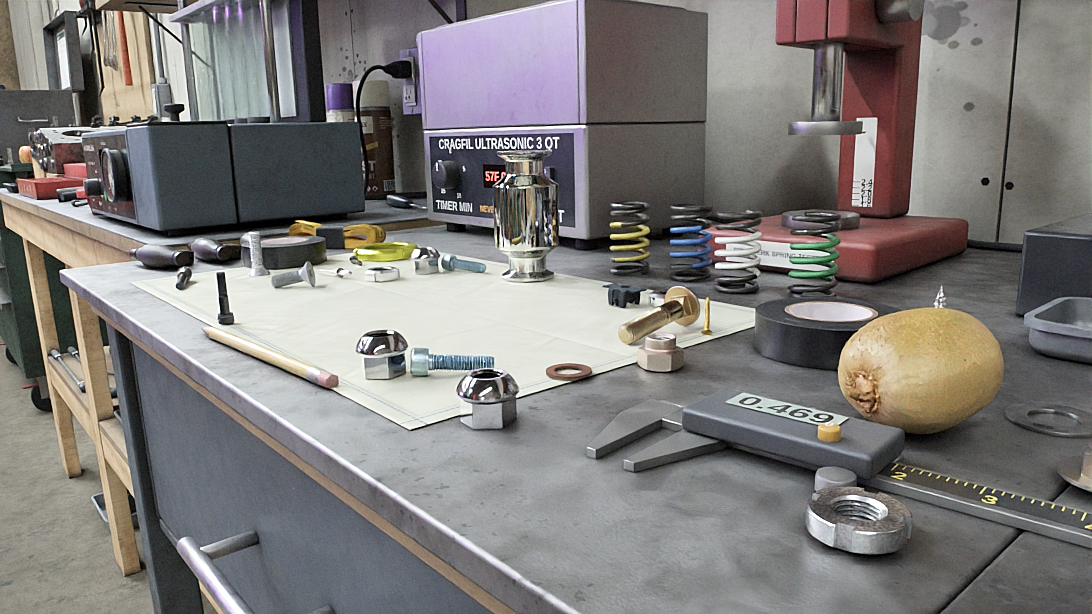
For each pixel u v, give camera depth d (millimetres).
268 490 457
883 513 204
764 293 515
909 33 627
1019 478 237
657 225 757
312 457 285
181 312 503
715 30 890
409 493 239
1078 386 318
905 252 560
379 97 1373
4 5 4981
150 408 672
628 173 720
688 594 183
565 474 250
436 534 221
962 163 709
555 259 675
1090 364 347
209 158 920
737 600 180
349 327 448
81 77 3197
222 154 929
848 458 232
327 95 1427
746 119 879
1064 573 186
